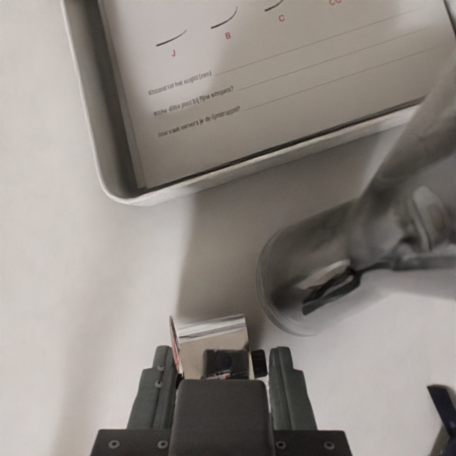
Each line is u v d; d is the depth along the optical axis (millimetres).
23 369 299
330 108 306
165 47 311
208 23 313
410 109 269
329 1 315
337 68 310
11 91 321
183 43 311
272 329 303
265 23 313
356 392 298
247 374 256
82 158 316
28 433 294
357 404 297
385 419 296
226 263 308
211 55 310
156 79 308
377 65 310
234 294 305
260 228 311
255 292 306
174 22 313
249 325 303
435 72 310
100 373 299
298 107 306
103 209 311
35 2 329
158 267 307
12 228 309
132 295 305
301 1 315
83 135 317
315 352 301
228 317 265
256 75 309
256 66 309
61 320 302
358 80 309
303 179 315
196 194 313
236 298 305
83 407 296
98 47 319
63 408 296
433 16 315
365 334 303
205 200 313
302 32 313
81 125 318
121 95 308
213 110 306
